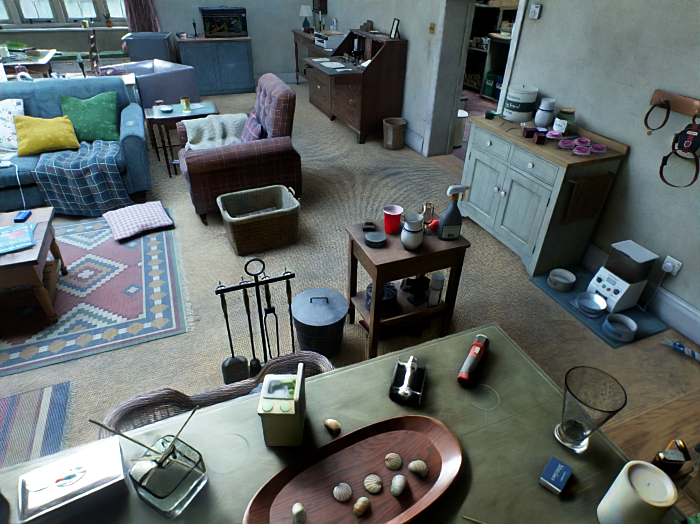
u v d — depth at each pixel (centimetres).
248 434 80.4
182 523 67.5
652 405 206.0
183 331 239.0
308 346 218.8
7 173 307.3
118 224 315.8
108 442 73.3
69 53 641.4
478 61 738.1
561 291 276.3
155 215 325.7
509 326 249.0
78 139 351.6
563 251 287.3
